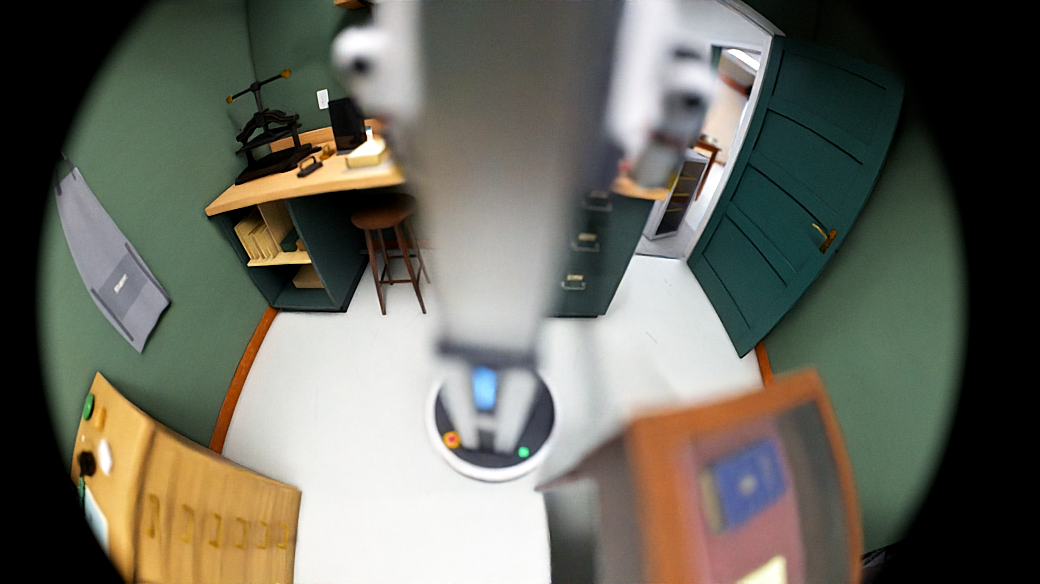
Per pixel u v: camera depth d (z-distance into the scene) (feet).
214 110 2.181
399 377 4.283
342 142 3.327
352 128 3.160
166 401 1.820
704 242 5.981
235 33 1.700
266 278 4.395
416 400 4.042
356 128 3.163
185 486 0.921
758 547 0.735
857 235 1.978
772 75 2.497
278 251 3.985
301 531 2.360
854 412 1.664
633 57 0.574
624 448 1.000
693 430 0.904
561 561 2.524
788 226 3.296
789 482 0.963
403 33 0.385
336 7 2.288
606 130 0.764
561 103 0.480
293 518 2.373
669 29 6.436
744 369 4.512
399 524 2.759
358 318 5.034
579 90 0.451
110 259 0.884
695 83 0.681
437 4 0.335
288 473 2.906
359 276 5.691
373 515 2.784
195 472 1.102
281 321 4.815
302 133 3.954
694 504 1.039
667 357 4.748
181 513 0.737
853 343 1.992
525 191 0.656
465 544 2.671
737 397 0.989
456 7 0.346
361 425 3.659
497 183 0.652
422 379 4.295
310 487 2.855
